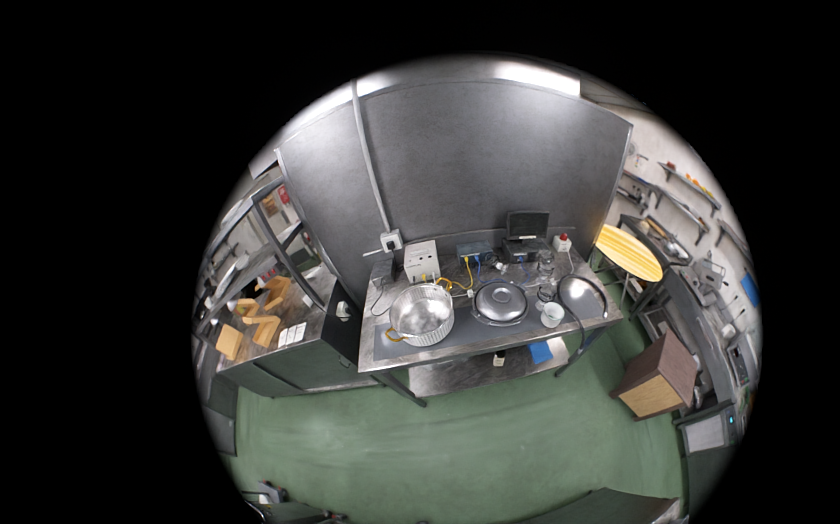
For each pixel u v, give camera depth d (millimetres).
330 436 1265
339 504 940
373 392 1499
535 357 1312
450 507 1044
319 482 1014
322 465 1110
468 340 721
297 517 489
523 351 1354
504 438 1322
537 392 1496
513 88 288
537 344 1344
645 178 1259
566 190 753
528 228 844
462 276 893
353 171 485
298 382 1154
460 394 1503
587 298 824
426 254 812
